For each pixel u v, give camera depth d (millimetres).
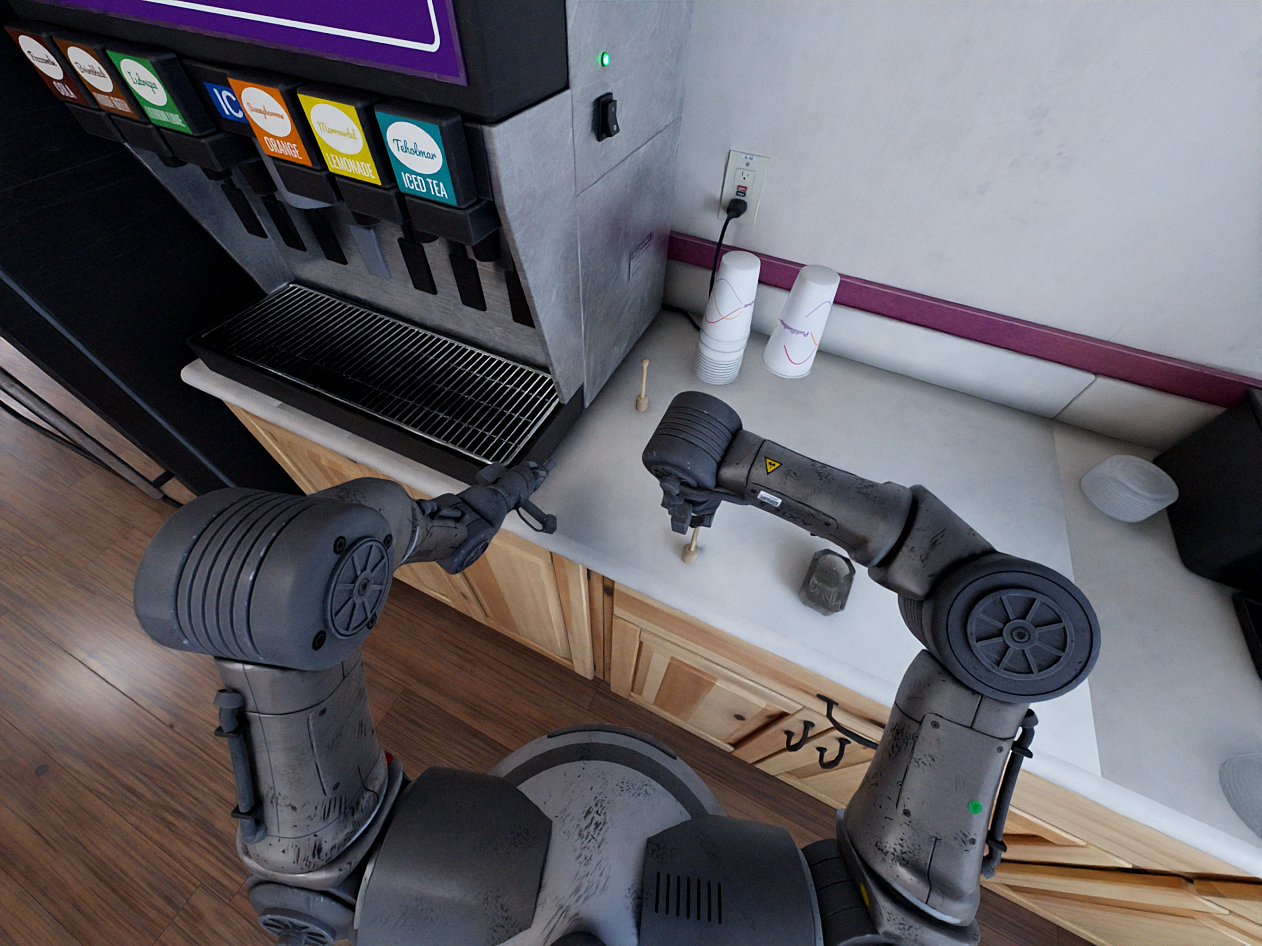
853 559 320
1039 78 595
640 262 777
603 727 400
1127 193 634
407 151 395
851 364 928
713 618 613
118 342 833
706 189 861
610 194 601
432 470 734
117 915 1066
